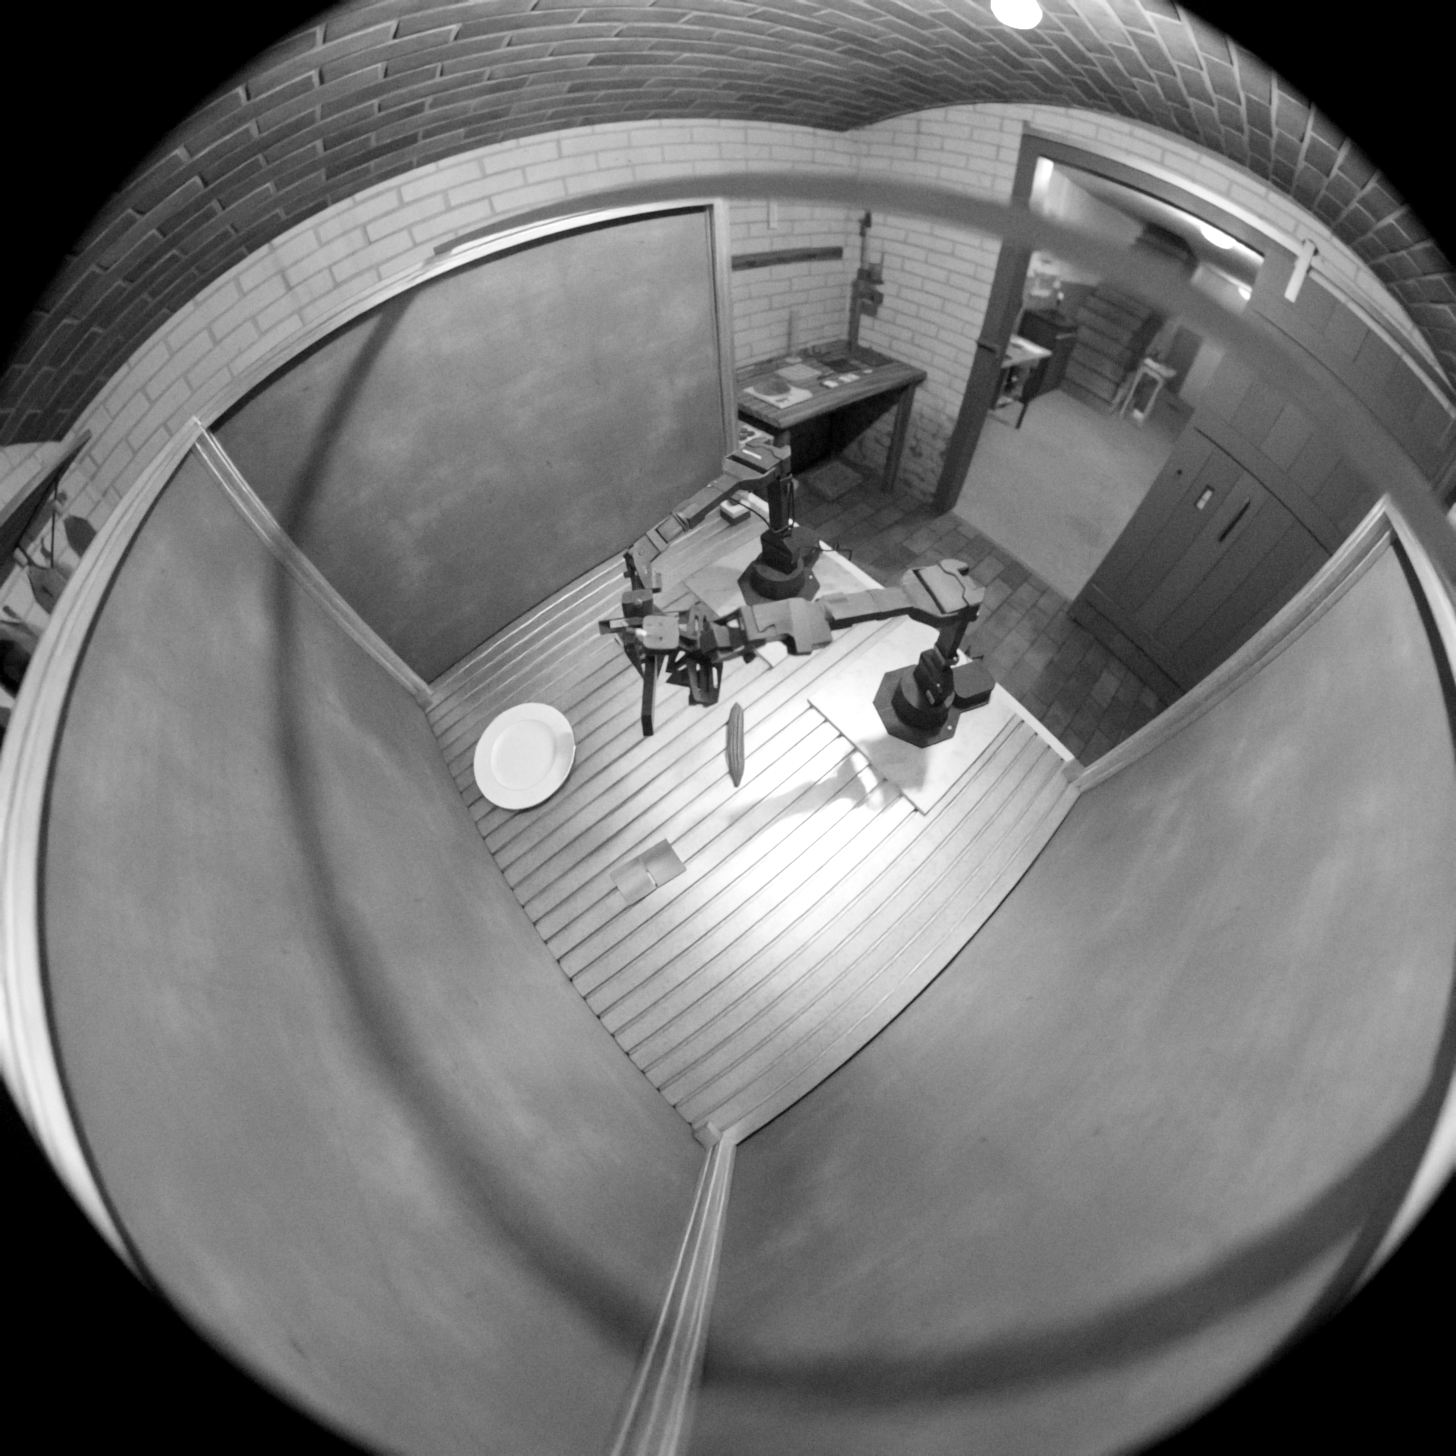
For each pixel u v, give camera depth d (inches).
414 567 35.02
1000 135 25.45
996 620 82.95
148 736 7.03
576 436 37.55
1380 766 5.71
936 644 34.10
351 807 19.91
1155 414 145.58
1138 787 26.55
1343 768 7.64
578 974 32.94
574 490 42.03
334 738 21.92
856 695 42.63
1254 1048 5.25
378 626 35.80
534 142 21.77
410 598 36.77
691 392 41.77
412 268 15.89
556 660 45.65
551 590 49.37
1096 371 127.77
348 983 11.73
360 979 12.53
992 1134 11.36
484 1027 17.94
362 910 15.63
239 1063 4.96
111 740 5.11
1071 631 82.14
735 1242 13.39
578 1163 14.53
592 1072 23.33
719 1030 30.77
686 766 40.42
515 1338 3.78
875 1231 9.89
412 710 39.73
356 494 26.29
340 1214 4.01
